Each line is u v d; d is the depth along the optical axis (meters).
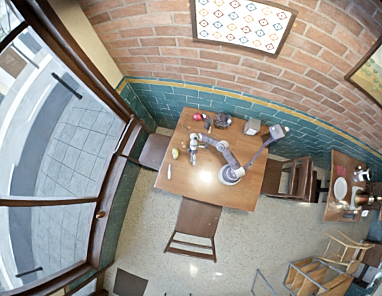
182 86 0.971
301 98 0.680
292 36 0.349
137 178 1.846
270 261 1.372
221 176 1.011
